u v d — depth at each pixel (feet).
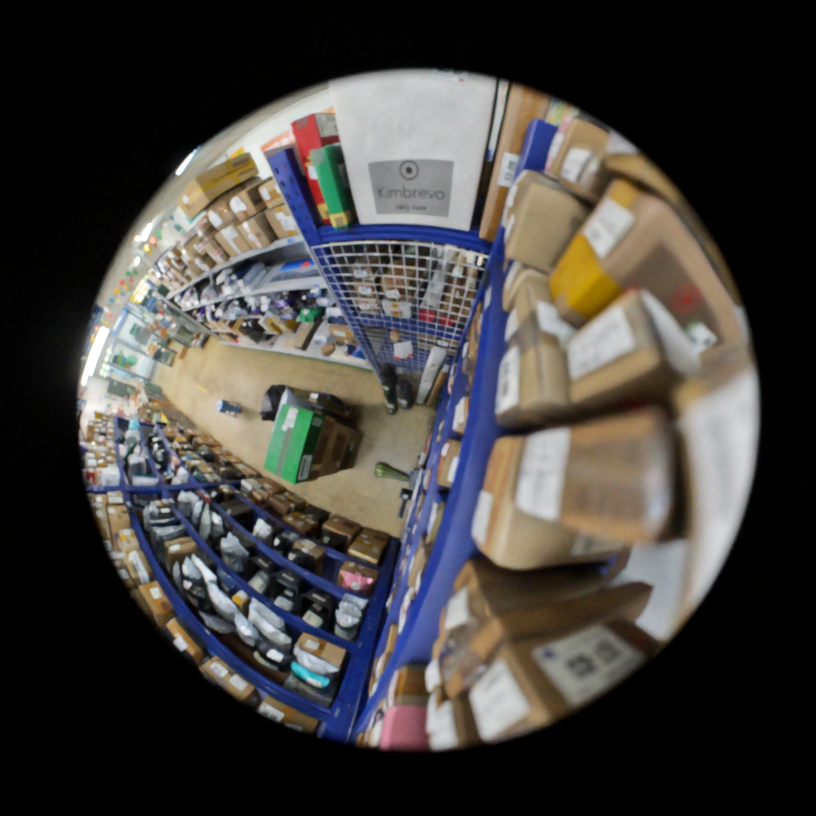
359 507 5.601
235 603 0.946
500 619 0.240
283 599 1.836
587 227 0.228
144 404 2.953
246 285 2.757
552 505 0.242
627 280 0.192
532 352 0.439
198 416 6.466
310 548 3.219
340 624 1.591
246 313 3.882
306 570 2.755
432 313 2.661
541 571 0.414
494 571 0.454
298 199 0.863
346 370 6.864
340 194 0.844
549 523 0.390
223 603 0.798
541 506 0.269
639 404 0.219
